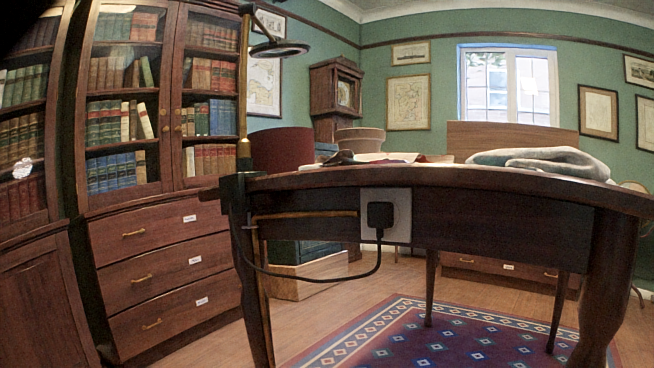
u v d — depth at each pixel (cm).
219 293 177.3
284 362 151.5
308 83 233.1
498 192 39.9
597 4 132.9
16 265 73.1
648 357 155.6
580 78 196.6
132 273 125.9
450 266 268.9
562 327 187.7
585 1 136.2
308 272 226.0
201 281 163.9
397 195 45.8
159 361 153.8
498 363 148.8
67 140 86.5
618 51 159.7
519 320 195.2
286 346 165.7
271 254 220.2
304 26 196.0
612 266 34.8
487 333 177.6
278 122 224.5
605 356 42.0
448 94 263.5
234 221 60.3
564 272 136.2
